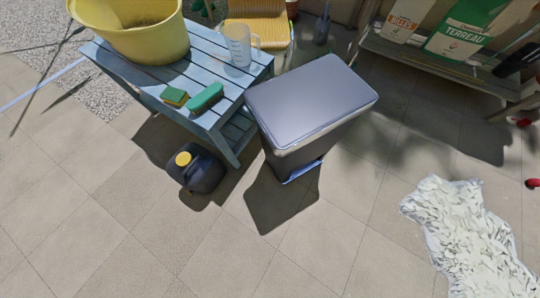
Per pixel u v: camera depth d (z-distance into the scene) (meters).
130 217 1.023
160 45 0.697
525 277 0.845
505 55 1.334
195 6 1.937
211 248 0.952
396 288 0.872
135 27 0.915
